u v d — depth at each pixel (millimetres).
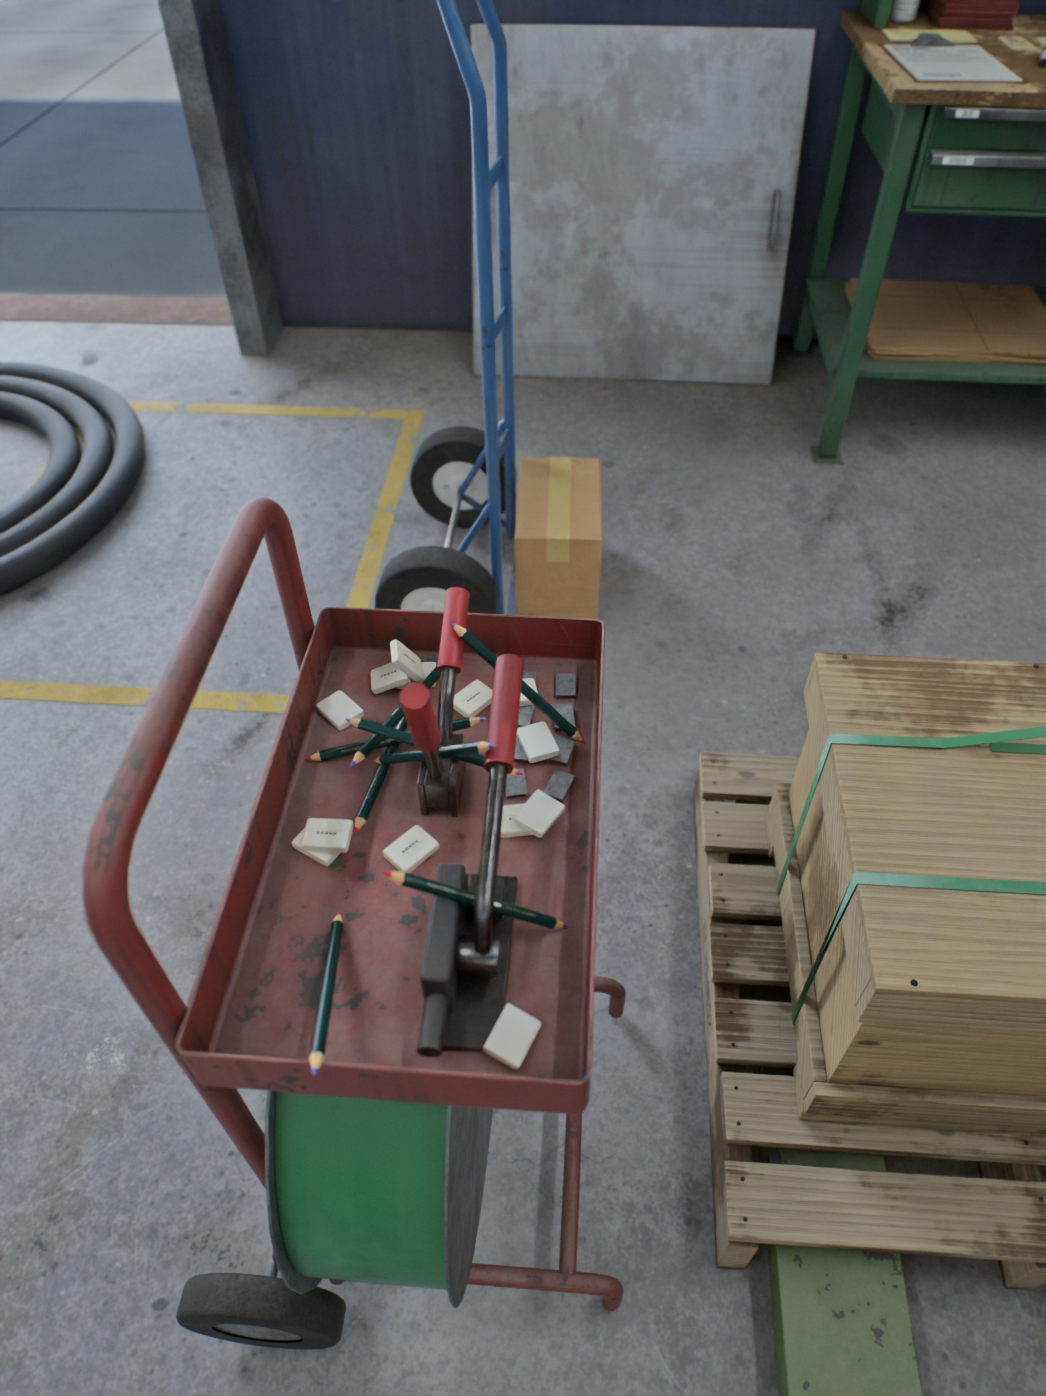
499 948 715
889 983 984
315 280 3028
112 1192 1339
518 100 2559
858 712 1243
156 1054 1476
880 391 2842
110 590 2236
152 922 1635
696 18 2444
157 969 621
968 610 2170
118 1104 1424
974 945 1013
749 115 2536
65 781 1847
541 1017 722
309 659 918
